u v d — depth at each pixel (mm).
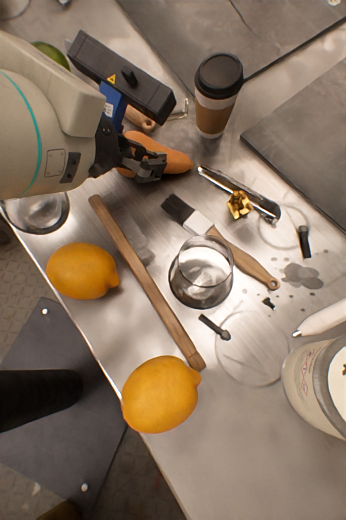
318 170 514
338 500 387
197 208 508
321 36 609
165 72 596
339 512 384
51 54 519
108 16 638
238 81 449
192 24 616
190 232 490
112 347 442
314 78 581
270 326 447
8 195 268
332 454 400
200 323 450
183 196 516
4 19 637
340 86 563
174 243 490
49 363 1289
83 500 1151
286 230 492
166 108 354
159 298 436
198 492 390
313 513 384
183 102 575
